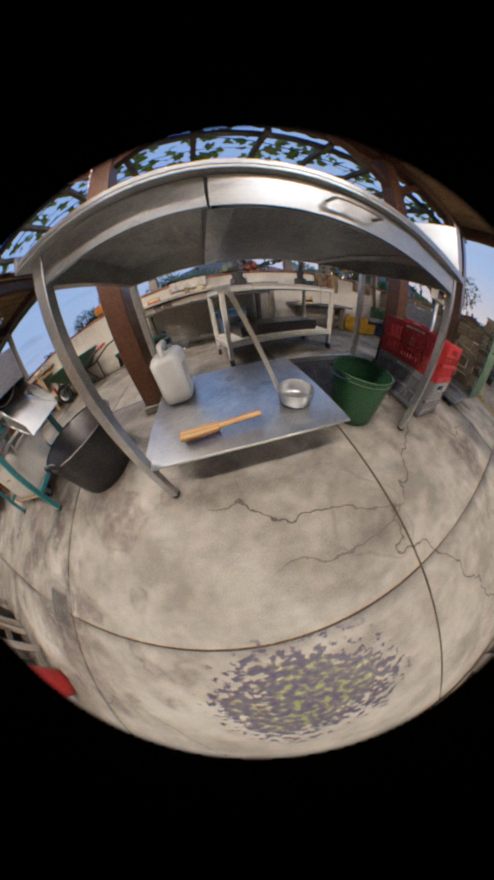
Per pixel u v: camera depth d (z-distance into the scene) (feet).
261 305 6.700
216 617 1.064
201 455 1.585
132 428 3.128
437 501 1.472
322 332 4.648
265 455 2.378
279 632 0.924
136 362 2.499
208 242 0.707
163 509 1.922
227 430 1.779
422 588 0.811
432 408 2.609
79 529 1.598
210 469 2.297
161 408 2.224
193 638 0.857
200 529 1.745
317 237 0.650
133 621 0.862
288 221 0.438
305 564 1.404
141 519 1.820
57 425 2.130
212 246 0.817
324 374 3.845
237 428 1.786
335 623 0.906
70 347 0.540
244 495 2.005
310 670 0.509
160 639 0.772
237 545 1.609
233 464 2.323
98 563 1.303
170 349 1.857
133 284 1.255
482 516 0.914
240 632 0.945
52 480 2.278
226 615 1.083
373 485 1.876
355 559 1.337
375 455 2.175
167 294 5.113
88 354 4.846
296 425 1.741
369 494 1.807
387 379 2.160
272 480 2.110
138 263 0.989
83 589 0.938
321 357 3.047
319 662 0.573
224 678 0.479
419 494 1.632
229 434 1.737
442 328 0.965
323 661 0.573
